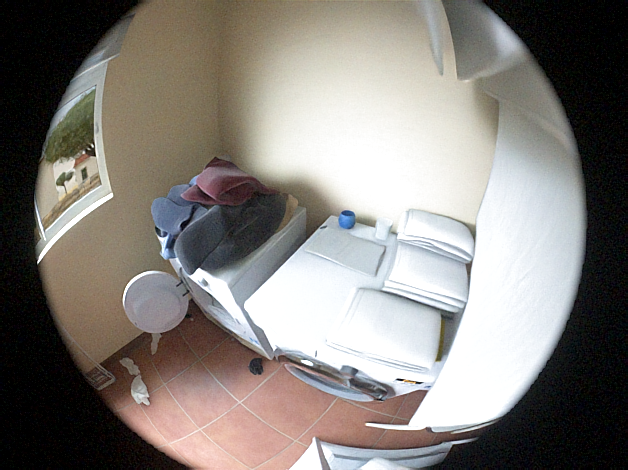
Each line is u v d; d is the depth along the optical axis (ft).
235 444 1.030
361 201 2.611
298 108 2.399
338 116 2.195
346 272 1.811
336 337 1.087
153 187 2.590
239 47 2.191
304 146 2.658
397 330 1.040
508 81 0.245
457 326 1.079
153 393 1.362
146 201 2.527
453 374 0.426
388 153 2.109
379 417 1.742
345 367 1.115
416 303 1.253
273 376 2.748
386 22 1.129
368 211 2.623
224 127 3.289
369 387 1.145
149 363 2.063
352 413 1.946
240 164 3.514
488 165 1.405
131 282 1.794
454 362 0.504
